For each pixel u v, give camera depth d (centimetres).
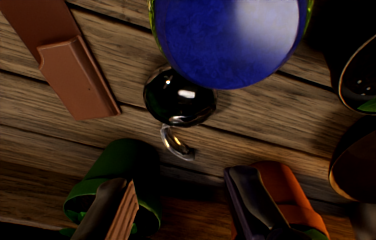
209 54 11.1
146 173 29.9
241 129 31.1
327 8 20.3
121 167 28.6
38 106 31.0
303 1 9.7
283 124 29.9
